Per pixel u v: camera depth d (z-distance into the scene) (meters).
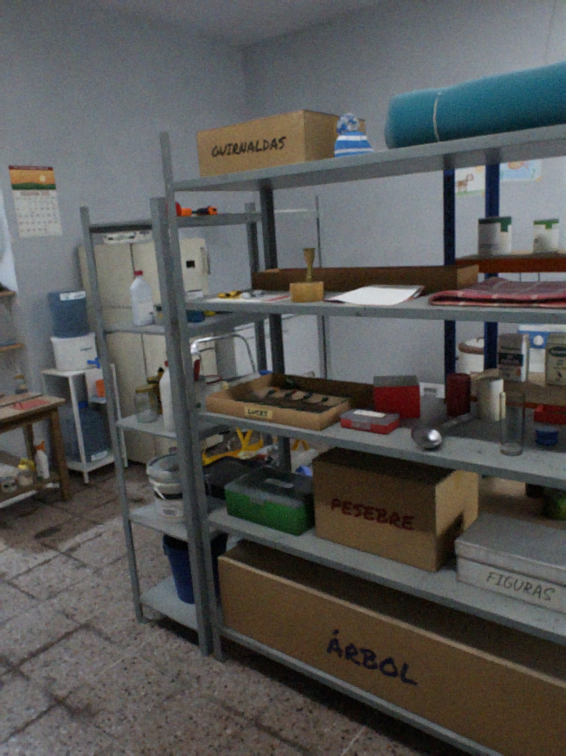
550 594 1.508
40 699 2.132
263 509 2.026
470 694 1.638
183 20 4.413
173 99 4.664
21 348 3.977
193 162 4.877
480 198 4.250
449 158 1.451
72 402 4.224
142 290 2.180
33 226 3.882
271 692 2.089
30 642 2.441
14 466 4.371
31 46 3.772
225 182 1.741
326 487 1.878
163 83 4.577
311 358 5.229
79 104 4.059
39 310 3.972
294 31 4.838
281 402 2.063
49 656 2.350
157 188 4.623
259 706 2.031
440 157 1.409
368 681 1.853
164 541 2.460
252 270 2.884
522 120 1.384
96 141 4.183
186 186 1.836
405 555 1.753
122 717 2.026
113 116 4.269
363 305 1.579
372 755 1.815
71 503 3.702
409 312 1.481
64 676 2.236
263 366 2.996
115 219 4.359
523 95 1.362
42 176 3.899
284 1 4.181
